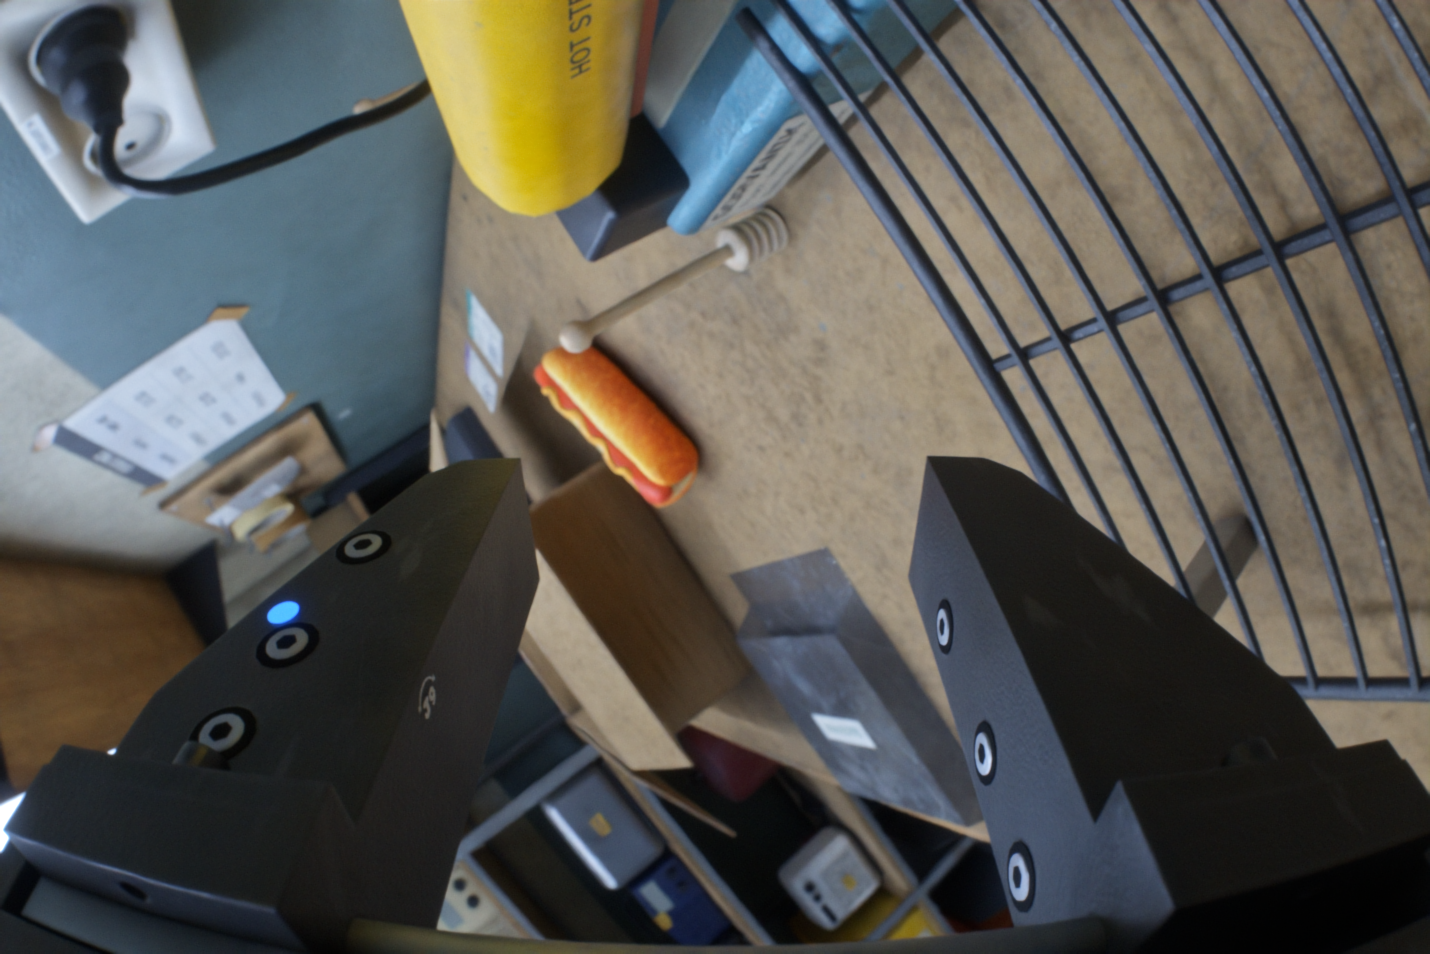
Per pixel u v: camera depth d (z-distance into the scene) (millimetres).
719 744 1812
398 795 69
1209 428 202
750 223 303
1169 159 165
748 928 1641
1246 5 123
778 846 2167
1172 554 168
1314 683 146
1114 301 206
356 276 652
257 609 86
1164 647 78
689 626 666
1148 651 78
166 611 986
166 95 238
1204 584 192
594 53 133
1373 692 132
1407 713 179
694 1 182
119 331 441
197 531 1005
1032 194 145
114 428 551
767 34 175
